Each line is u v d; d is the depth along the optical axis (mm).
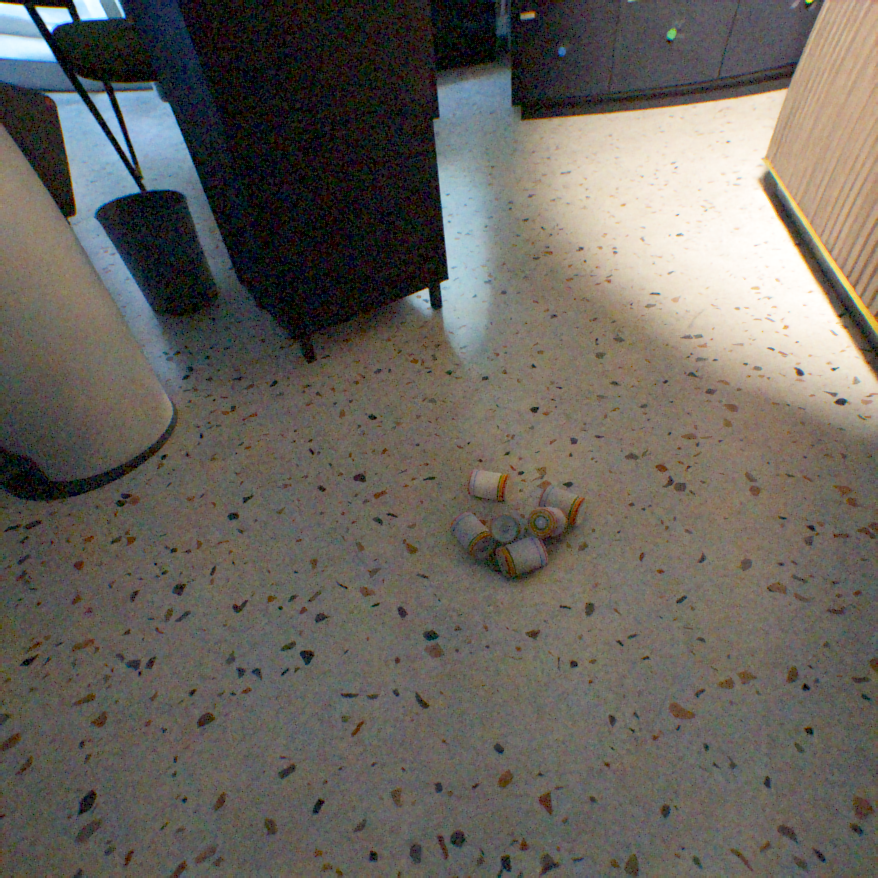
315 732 758
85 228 2229
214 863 669
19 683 861
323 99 1094
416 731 744
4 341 951
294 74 1049
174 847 686
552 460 1073
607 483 1017
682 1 2319
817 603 817
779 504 947
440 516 1001
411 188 1285
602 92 2531
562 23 2402
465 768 707
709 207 1802
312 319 1323
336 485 1085
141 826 706
